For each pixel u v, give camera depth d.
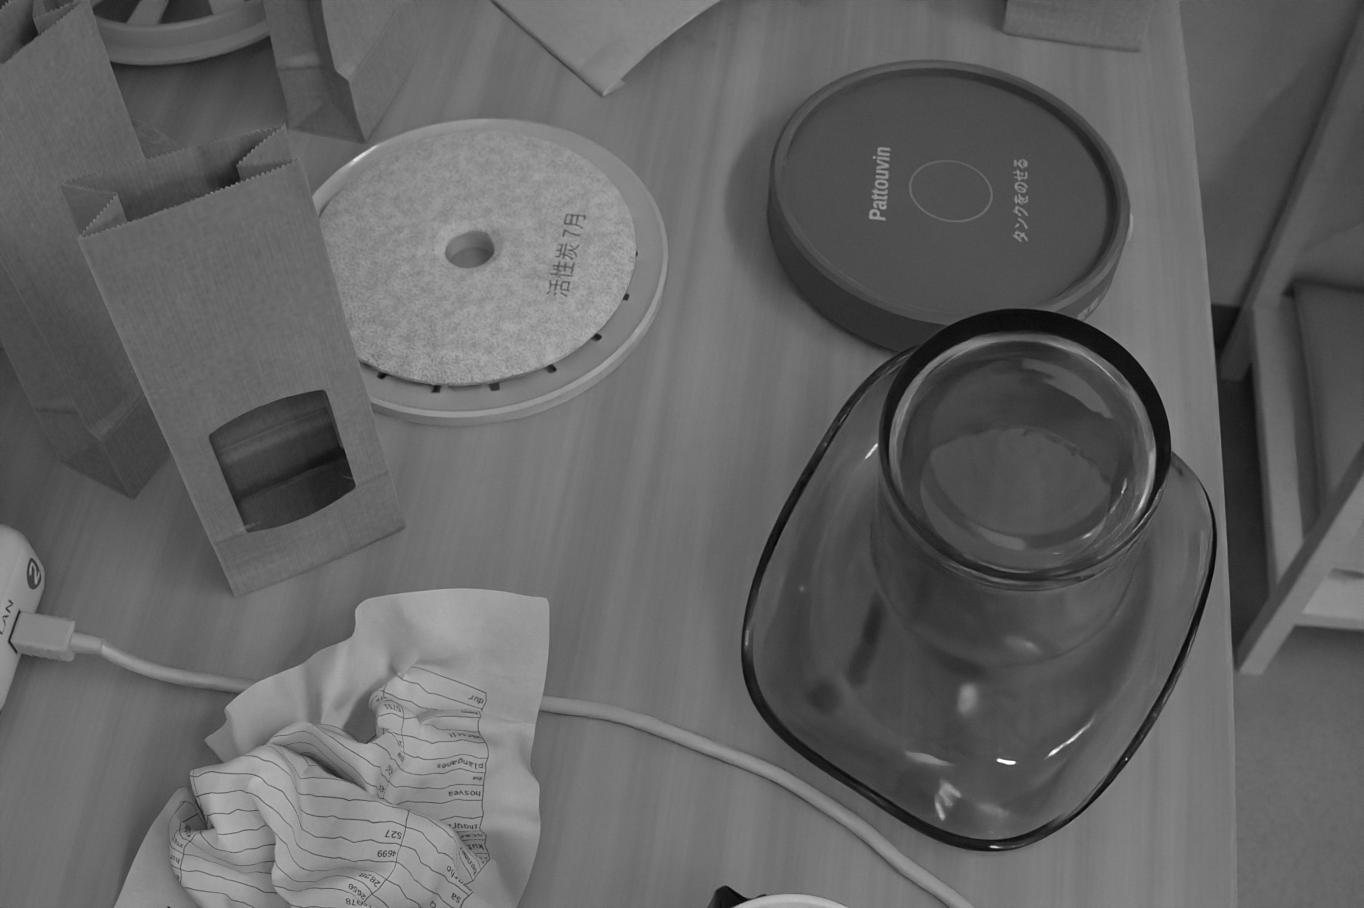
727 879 0.544
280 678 0.566
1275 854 1.363
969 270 0.663
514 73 0.762
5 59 0.509
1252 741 1.426
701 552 0.616
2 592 0.559
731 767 0.567
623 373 0.663
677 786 0.563
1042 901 0.538
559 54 0.764
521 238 0.684
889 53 0.771
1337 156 1.370
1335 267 1.538
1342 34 1.297
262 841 0.510
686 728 0.575
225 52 0.758
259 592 0.605
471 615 0.559
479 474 0.635
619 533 0.620
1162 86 0.762
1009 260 0.666
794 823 0.555
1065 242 0.672
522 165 0.708
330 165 0.729
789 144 0.695
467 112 0.747
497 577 0.609
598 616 0.600
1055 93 0.757
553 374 0.657
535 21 0.774
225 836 0.497
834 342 0.672
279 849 0.502
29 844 0.545
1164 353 0.670
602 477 0.635
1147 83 0.763
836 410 0.653
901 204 0.683
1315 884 1.346
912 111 0.715
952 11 0.789
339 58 0.697
